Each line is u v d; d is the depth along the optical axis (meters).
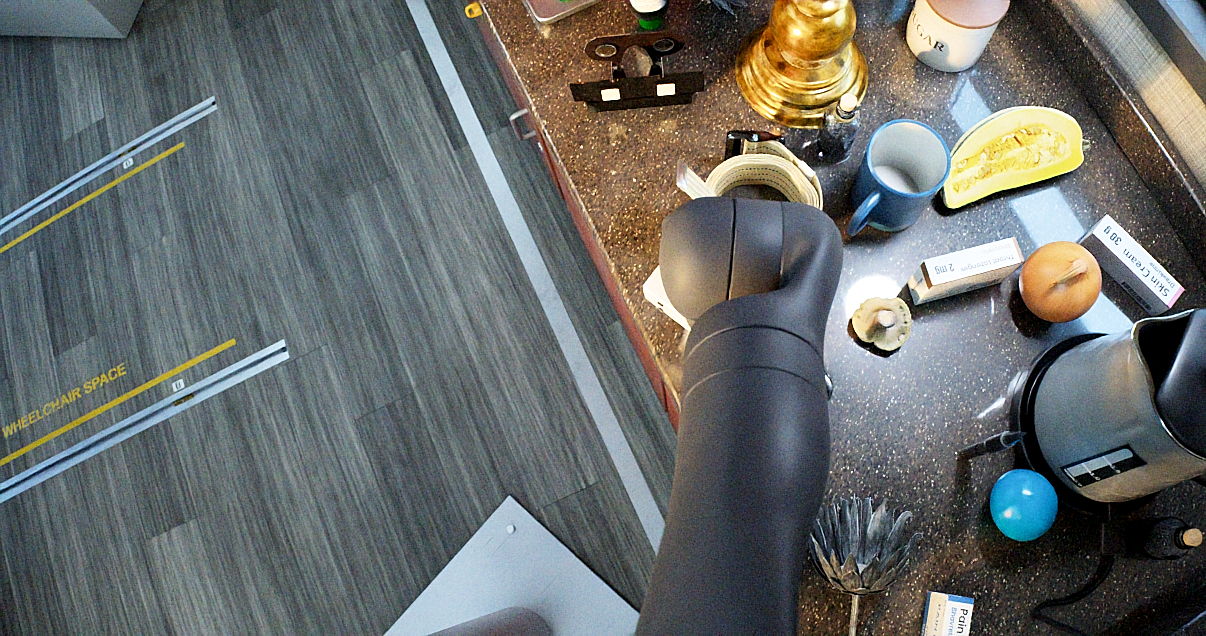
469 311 1.803
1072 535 0.696
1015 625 0.680
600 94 0.840
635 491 1.645
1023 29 0.856
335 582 1.658
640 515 1.630
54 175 2.071
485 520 1.664
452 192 1.894
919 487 0.729
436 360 1.778
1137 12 0.698
